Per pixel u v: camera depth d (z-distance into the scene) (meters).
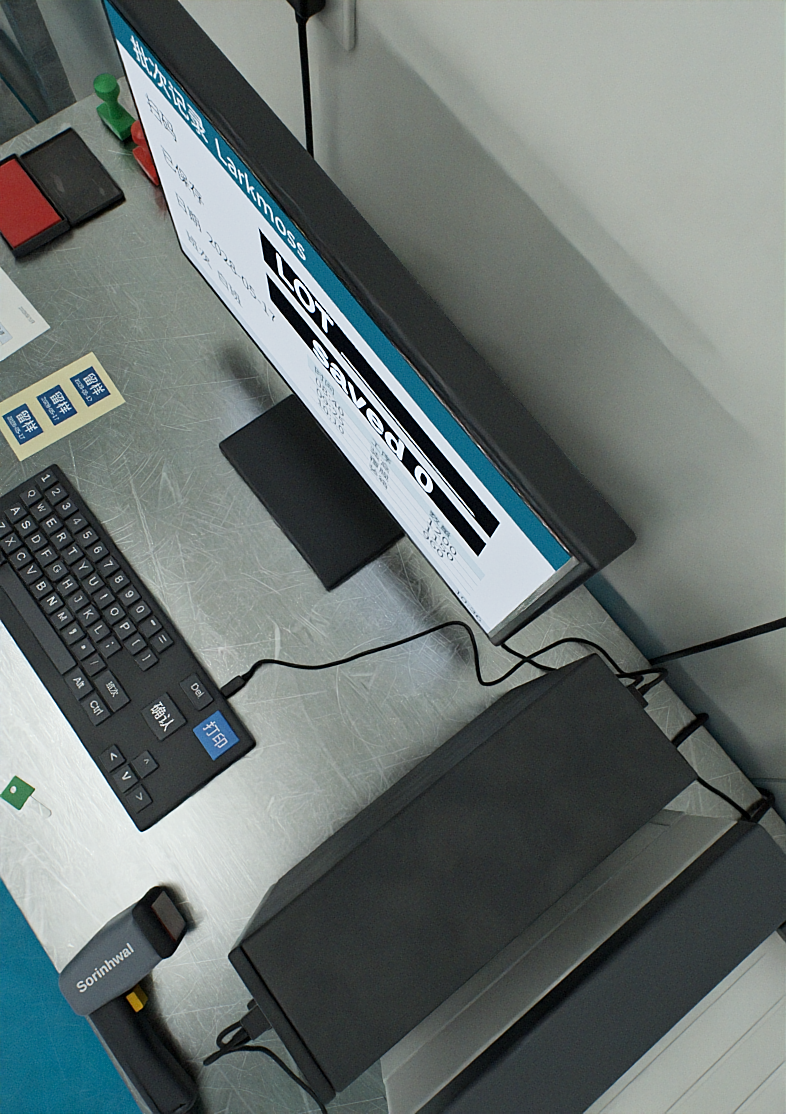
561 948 0.639
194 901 0.750
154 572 0.828
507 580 0.560
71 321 0.899
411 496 0.635
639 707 0.528
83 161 0.949
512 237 0.623
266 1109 0.709
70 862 0.756
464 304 0.753
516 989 0.629
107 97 0.910
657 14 0.403
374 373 0.528
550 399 0.724
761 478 0.550
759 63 0.375
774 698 0.718
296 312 0.594
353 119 0.721
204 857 0.760
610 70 0.448
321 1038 0.474
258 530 0.843
